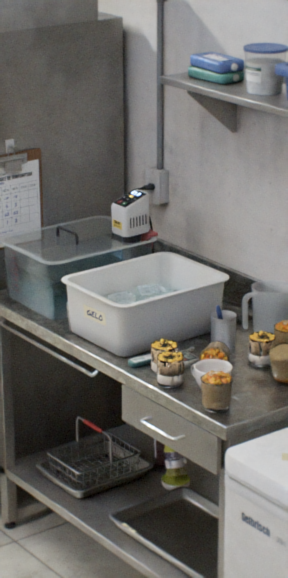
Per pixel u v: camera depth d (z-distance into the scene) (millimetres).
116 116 4878
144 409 4064
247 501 3578
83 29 4704
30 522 5017
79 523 4548
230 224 4618
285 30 4223
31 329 4484
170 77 4348
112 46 4791
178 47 4650
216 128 4577
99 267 4438
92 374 4263
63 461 4895
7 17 4522
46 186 4784
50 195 4803
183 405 3897
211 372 3842
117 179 4953
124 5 4842
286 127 4306
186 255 4789
